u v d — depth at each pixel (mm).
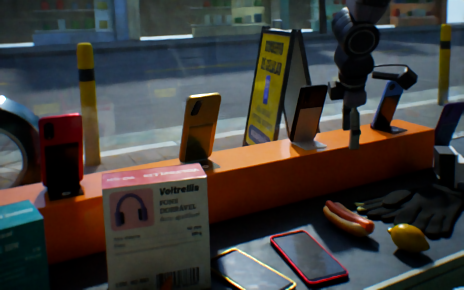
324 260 832
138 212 723
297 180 1099
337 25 702
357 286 770
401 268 820
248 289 753
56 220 848
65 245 861
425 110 4532
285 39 2607
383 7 661
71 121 872
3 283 653
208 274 770
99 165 3121
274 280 776
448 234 931
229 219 1023
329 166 1140
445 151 1174
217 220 1008
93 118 3077
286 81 2532
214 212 1002
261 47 2974
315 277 782
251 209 1047
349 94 744
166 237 741
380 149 1215
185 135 1015
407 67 725
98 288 779
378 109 1289
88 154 3097
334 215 965
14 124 2236
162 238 739
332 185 1152
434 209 1012
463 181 1213
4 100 2255
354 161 1177
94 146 3100
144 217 726
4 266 652
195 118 1005
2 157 3345
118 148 3504
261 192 1054
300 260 834
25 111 2291
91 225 880
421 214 991
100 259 870
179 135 3828
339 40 692
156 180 732
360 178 1194
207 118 1022
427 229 939
